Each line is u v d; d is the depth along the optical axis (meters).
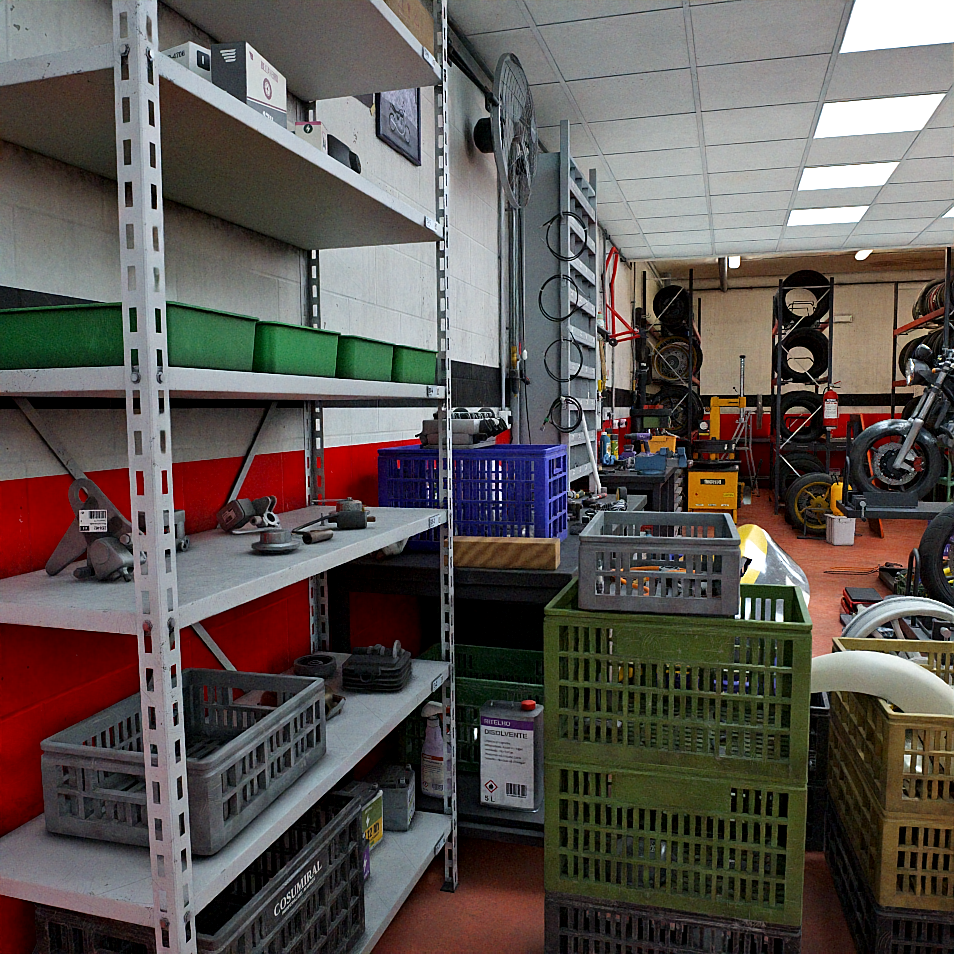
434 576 2.202
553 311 4.166
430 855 2.031
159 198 1.022
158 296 1.025
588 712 1.631
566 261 4.090
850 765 2.063
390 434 2.758
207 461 1.792
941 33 3.343
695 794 1.590
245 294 1.920
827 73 3.778
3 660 1.284
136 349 1.081
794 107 4.227
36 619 1.101
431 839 2.087
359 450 2.530
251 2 1.609
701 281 13.121
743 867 1.704
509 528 2.439
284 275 2.086
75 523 1.278
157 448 1.029
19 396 1.301
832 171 5.365
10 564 1.296
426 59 1.912
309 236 2.003
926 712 1.762
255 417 1.971
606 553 1.589
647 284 10.965
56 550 1.288
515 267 4.101
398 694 1.925
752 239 7.602
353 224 1.879
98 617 1.072
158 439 1.031
